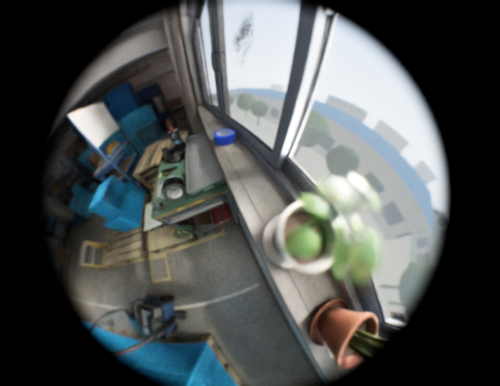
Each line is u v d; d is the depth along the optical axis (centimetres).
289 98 14.0
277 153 26.8
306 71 7.8
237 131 48.9
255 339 44.6
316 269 10.2
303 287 15.8
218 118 73.4
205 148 67.7
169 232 96.4
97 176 55.9
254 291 76.7
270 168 32.3
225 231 112.0
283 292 15.8
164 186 34.7
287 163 29.1
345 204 5.3
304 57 6.0
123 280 59.3
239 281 82.7
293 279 17.2
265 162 33.9
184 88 85.6
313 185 22.8
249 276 85.6
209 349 30.1
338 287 14.0
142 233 93.5
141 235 90.5
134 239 85.3
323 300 13.1
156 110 249.6
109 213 61.2
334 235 12.8
